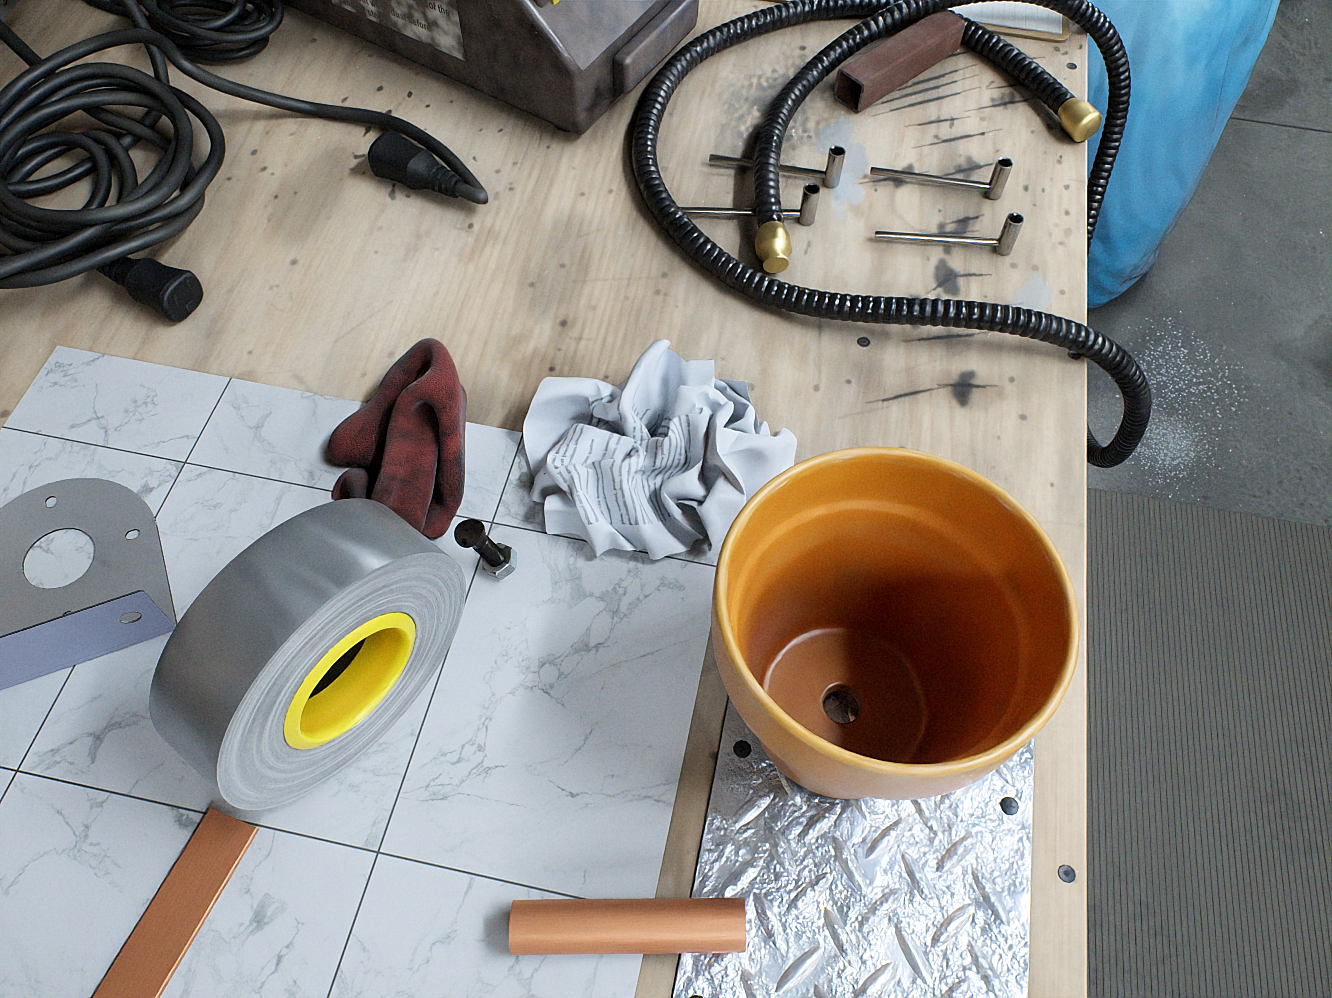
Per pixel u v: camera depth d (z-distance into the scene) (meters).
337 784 0.496
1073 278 0.677
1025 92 0.773
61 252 0.613
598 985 0.453
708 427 0.564
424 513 0.560
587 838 0.485
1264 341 1.778
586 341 0.642
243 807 0.437
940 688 0.500
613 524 0.558
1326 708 1.434
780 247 0.658
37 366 0.623
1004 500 0.433
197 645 0.398
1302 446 1.665
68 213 0.613
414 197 0.703
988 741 0.413
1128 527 1.578
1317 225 1.925
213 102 0.749
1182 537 1.571
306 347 0.635
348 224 0.689
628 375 0.628
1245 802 1.365
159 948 0.454
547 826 0.488
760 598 0.474
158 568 0.552
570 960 0.458
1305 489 1.623
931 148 0.739
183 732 0.408
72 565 0.554
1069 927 0.471
